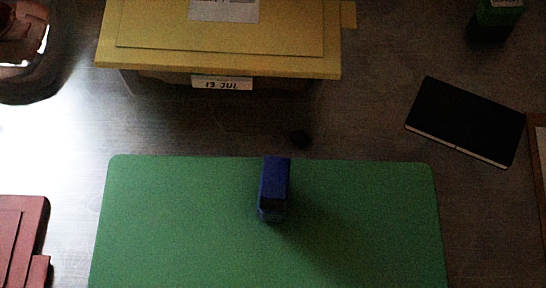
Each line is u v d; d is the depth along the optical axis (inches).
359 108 29.17
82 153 27.30
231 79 26.62
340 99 29.37
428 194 26.30
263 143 27.98
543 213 26.74
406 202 26.06
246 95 28.79
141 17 26.00
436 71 30.45
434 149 28.24
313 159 26.90
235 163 26.59
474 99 29.06
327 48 25.77
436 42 31.35
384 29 31.63
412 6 32.48
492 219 26.66
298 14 26.51
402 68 30.45
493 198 27.16
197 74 26.35
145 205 25.44
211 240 24.82
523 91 30.09
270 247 24.79
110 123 28.12
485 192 27.28
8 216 25.12
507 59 31.02
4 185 26.38
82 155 27.26
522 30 32.01
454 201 26.99
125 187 25.80
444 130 28.19
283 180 23.11
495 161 27.49
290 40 25.79
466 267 25.54
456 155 28.14
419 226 25.55
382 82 29.98
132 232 24.84
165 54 25.22
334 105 29.19
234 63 25.16
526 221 26.69
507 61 30.96
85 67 29.58
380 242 25.12
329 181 26.37
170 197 25.66
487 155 27.63
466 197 27.12
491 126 28.40
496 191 27.33
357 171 26.68
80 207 26.05
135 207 25.38
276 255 24.63
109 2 26.42
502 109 28.89
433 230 25.49
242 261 24.45
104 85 29.13
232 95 28.82
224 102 28.98
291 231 25.16
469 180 27.54
